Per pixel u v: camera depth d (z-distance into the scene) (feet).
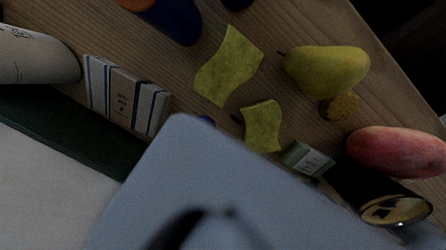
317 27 0.484
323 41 0.502
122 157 0.705
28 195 0.446
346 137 0.682
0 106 0.543
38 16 0.591
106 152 0.672
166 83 0.666
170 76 0.646
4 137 0.514
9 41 0.461
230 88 0.552
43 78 0.570
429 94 2.953
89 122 0.738
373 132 0.536
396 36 2.555
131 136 0.848
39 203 0.447
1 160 0.466
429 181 0.747
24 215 0.412
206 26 0.527
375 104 0.587
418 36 2.514
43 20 0.596
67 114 0.694
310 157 0.671
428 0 2.276
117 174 0.627
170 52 0.592
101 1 0.532
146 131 0.707
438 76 2.773
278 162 0.824
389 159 0.480
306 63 0.433
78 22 0.581
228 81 0.540
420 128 0.612
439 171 0.430
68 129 0.641
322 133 0.689
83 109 0.776
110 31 0.582
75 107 0.753
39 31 0.622
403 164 0.458
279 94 0.620
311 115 0.649
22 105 0.595
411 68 2.767
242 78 0.527
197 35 0.515
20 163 0.489
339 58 0.372
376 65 0.517
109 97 0.627
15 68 0.481
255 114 0.596
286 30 0.500
